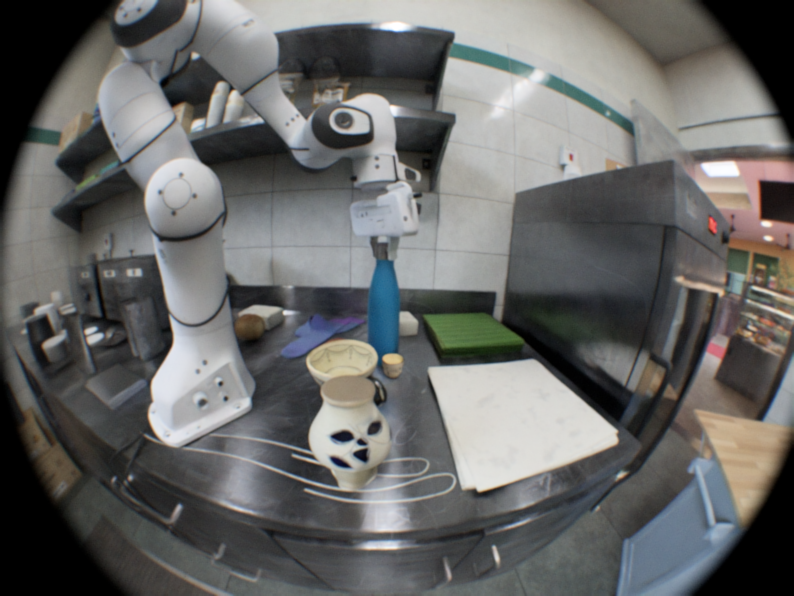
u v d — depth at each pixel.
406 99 0.652
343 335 0.639
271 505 0.165
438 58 0.498
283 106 0.311
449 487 0.219
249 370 0.415
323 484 0.210
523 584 0.362
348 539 0.164
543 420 0.307
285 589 0.322
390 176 0.378
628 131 0.722
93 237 0.546
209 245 0.239
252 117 0.409
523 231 0.707
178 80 0.338
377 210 0.405
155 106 0.132
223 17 0.111
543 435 0.276
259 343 0.536
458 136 0.703
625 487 0.629
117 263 0.401
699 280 0.245
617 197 0.328
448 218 0.776
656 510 0.403
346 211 0.737
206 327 0.264
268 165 0.662
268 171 0.667
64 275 0.411
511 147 0.726
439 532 0.171
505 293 0.868
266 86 0.257
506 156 0.734
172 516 0.124
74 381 0.148
